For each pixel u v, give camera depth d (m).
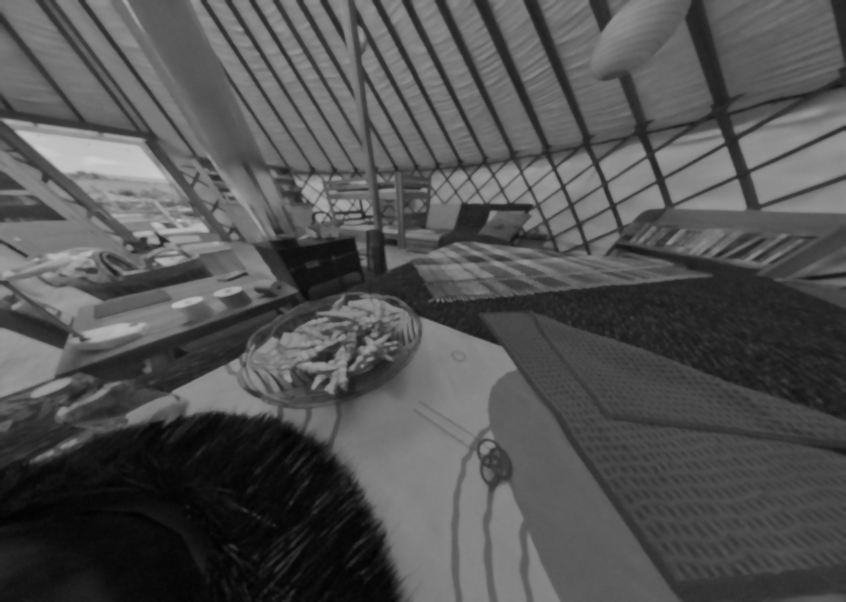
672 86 1.202
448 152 2.719
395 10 1.269
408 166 3.262
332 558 0.067
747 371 0.228
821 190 0.945
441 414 0.184
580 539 0.116
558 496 0.132
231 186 0.770
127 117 2.154
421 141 2.573
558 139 1.958
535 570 0.106
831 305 0.360
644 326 0.310
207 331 0.592
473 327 0.310
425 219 3.100
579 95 1.463
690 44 0.998
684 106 1.284
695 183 1.343
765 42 0.895
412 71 1.625
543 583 0.102
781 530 0.117
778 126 1.046
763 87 1.046
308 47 1.570
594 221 1.979
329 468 0.102
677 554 0.109
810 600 0.098
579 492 0.134
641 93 1.308
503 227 1.994
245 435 0.103
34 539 0.059
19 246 1.801
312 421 0.178
